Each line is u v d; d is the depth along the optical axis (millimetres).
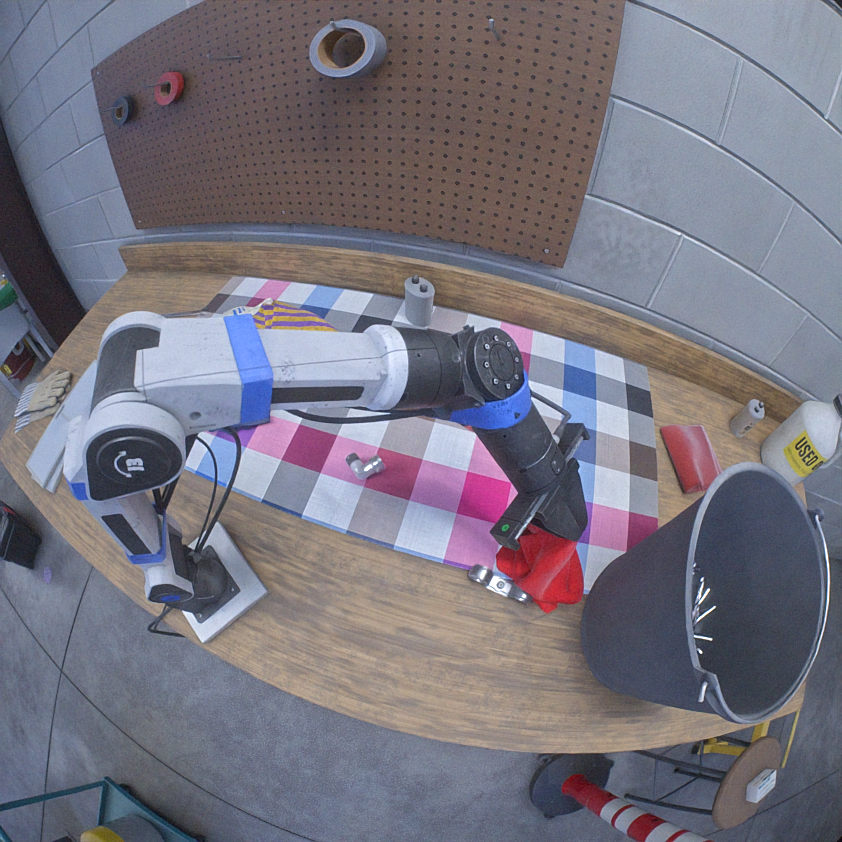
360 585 483
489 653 431
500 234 624
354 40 351
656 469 585
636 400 670
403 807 794
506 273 720
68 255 992
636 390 685
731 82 205
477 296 746
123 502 203
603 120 374
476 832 710
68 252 975
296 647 428
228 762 834
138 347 164
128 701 887
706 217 439
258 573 482
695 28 160
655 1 154
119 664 977
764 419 663
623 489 564
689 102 284
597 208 530
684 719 329
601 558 501
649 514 538
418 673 416
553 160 468
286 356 200
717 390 691
